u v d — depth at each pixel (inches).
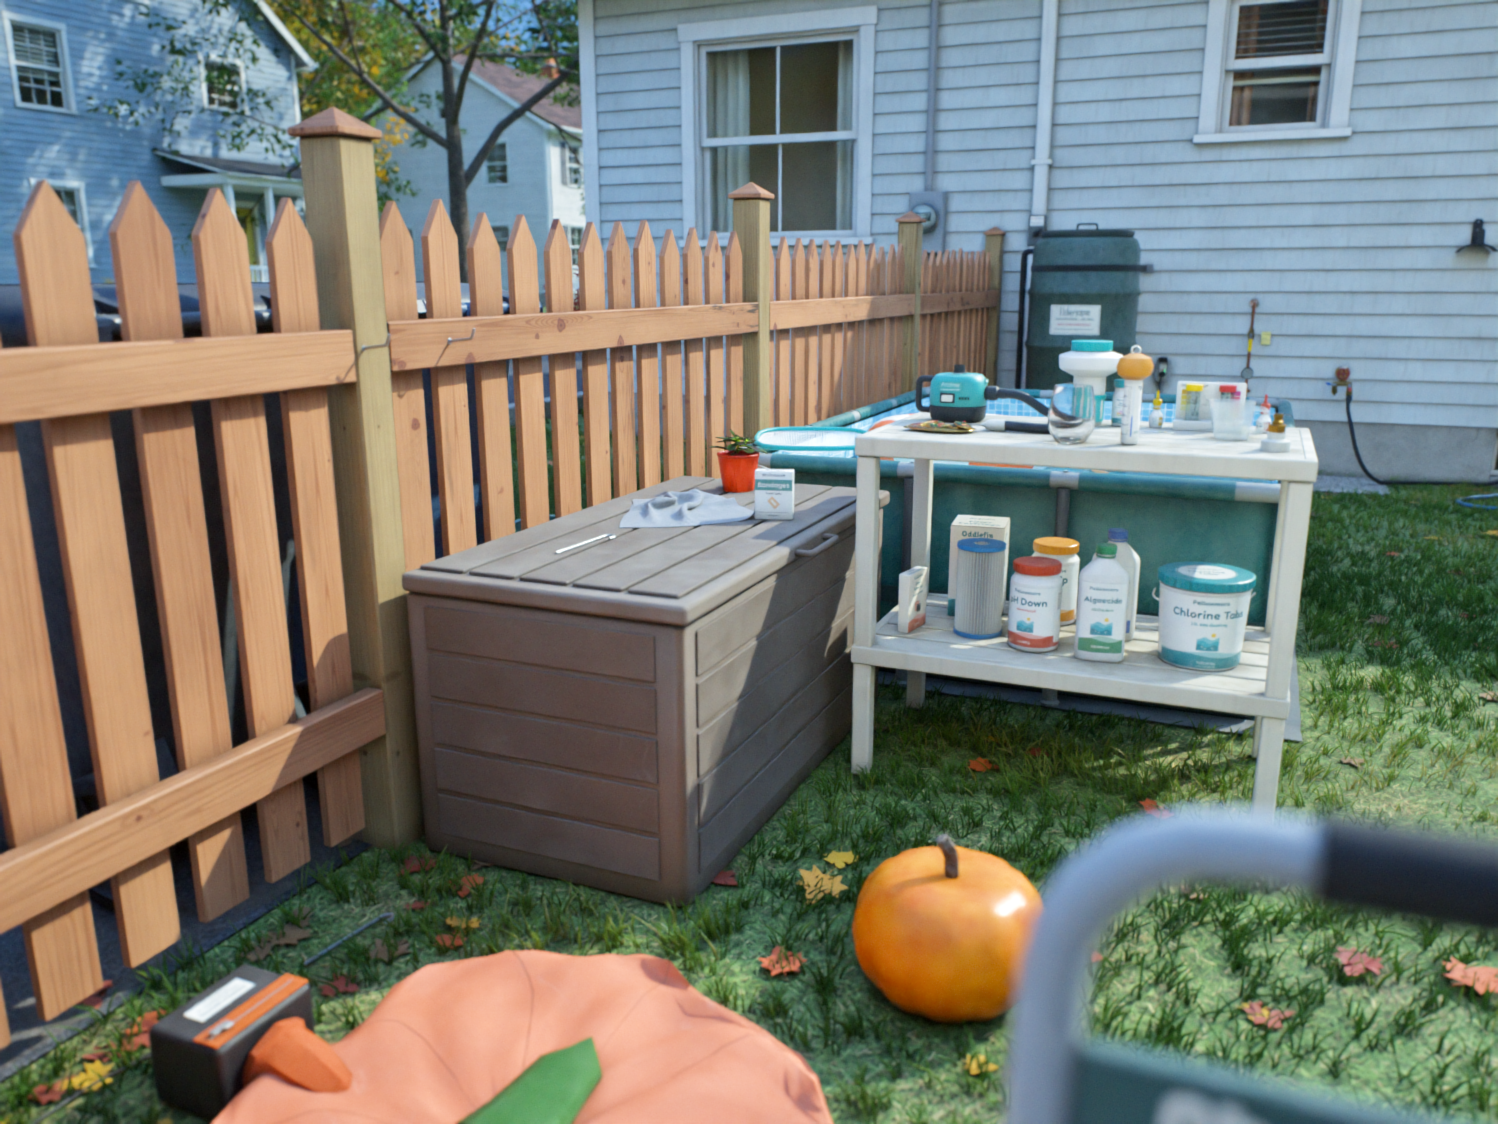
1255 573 108.93
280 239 73.97
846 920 78.53
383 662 84.57
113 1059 63.32
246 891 76.59
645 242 117.24
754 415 144.72
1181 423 96.77
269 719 76.96
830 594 100.84
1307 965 73.23
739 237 140.25
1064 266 239.23
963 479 116.36
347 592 84.19
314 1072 59.70
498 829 84.43
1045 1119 16.59
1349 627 141.00
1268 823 15.22
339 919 78.86
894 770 101.29
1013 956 64.84
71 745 79.63
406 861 86.14
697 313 126.14
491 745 82.90
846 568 104.28
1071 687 91.41
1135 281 241.68
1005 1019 68.01
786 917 78.92
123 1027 67.56
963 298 236.64
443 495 91.90
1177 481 108.50
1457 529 198.31
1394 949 74.94
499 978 68.75
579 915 79.25
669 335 120.66
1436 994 67.87
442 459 91.13
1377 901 14.48
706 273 131.39
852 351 179.87
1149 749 106.69
